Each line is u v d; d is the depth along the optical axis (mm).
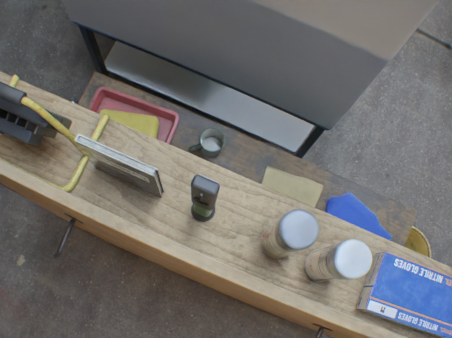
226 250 1066
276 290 760
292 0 1244
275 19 1365
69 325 2489
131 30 1820
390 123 2810
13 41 2771
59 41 2786
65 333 2479
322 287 1063
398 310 995
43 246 2560
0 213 2576
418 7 1043
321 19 1269
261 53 1588
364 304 1010
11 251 2541
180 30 1666
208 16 1501
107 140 1096
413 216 1785
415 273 1012
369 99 2829
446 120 2839
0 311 2473
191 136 1791
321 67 1508
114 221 765
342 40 1319
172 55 1889
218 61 1776
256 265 1064
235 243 1070
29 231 2569
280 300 758
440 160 2788
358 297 1063
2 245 2544
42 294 2510
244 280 761
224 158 1783
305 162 1799
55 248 2562
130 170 917
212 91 2536
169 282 2568
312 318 889
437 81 2885
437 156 2791
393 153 2776
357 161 2753
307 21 1307
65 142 1089
